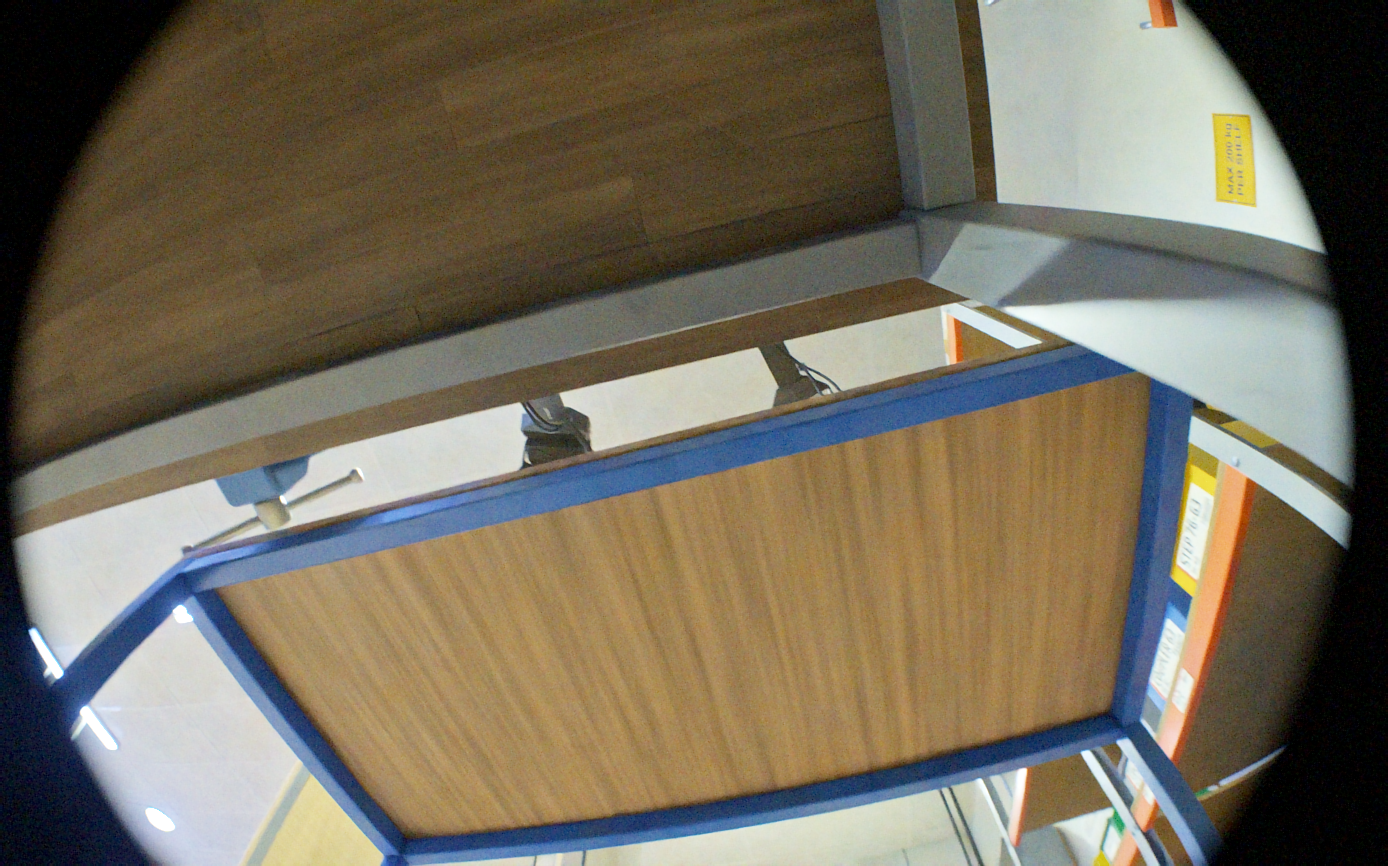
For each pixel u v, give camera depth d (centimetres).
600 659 54.5
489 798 63.6
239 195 38.7
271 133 37.1
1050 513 48.2
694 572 50.4
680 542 49.1
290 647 54.3
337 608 52.1
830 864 430.0
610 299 38.4
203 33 33.8
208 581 48.0
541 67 36.0
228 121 36.6
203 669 347.7
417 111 36.9
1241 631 81.2
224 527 301.3
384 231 40.2
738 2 34.5
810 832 412.6
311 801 145.7
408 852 65.5
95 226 38.9
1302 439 12.6
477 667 55.0
